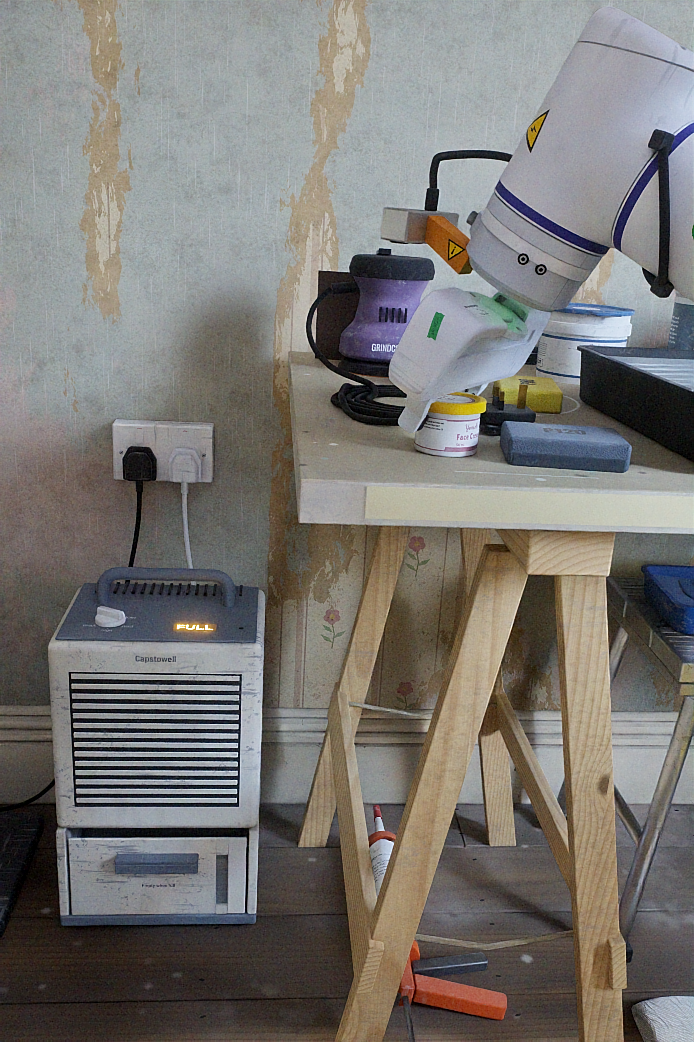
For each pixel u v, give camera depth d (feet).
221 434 4.668
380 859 4.648
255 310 4.487
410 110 4.257
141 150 4.222
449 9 4.137
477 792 5.382
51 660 3.852
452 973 4.131
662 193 1.971
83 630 3.924
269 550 4.884
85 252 4.342
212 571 4.194
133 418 4.607
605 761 2.923
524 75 4.248
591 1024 3.268
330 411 3.104
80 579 4.854
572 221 2.178
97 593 4.181
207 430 4.541
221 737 4.014
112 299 4.419
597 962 3.180
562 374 3.978
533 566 2.474
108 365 4.516
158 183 4.272
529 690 5.276
